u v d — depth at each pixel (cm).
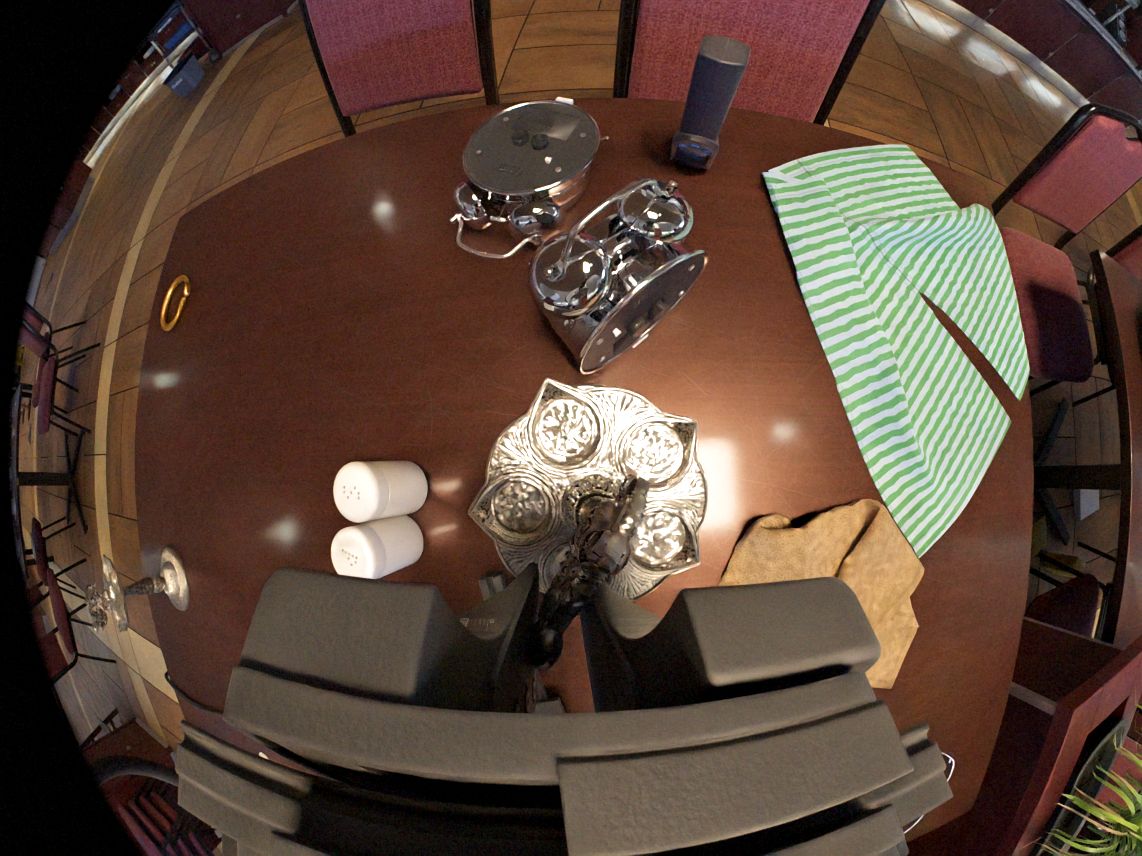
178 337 23.5
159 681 58.5
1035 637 58.1
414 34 36.7
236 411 26.3
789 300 36.8
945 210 41.1
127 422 64.0
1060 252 85.0
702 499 16.0
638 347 34.2
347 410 29.4
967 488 39.6
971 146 140.1
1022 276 79.8
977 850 39.0
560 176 28.0
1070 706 32.0
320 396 28.8
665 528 16.3
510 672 6.6
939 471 38.7
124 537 60.2
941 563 38.9
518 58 104.7
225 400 25.9
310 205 28.2
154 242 64.4
